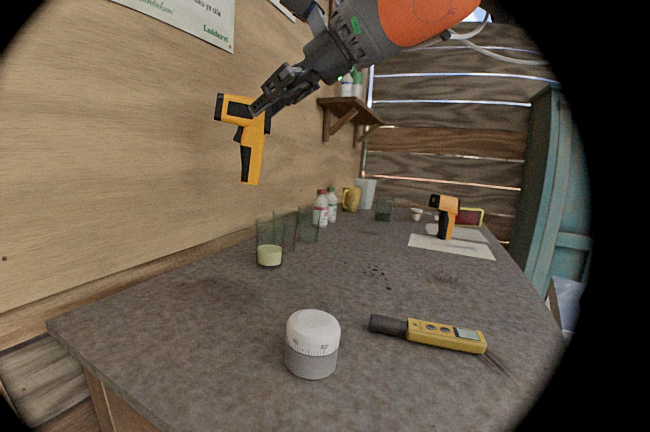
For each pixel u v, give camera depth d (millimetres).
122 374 291
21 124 331
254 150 501
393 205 1982
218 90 655
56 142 377
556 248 1214
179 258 654
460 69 1600
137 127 491
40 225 376
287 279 556
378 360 333
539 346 337
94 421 500
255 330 388
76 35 366
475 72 1561
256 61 764
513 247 1537
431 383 292
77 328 363
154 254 569
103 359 310
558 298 575
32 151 351
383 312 444
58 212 396
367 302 476
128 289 486
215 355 334
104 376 290
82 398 475
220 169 707
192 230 654
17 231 349
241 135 497
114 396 403
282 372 311
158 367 307
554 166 1132
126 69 450
